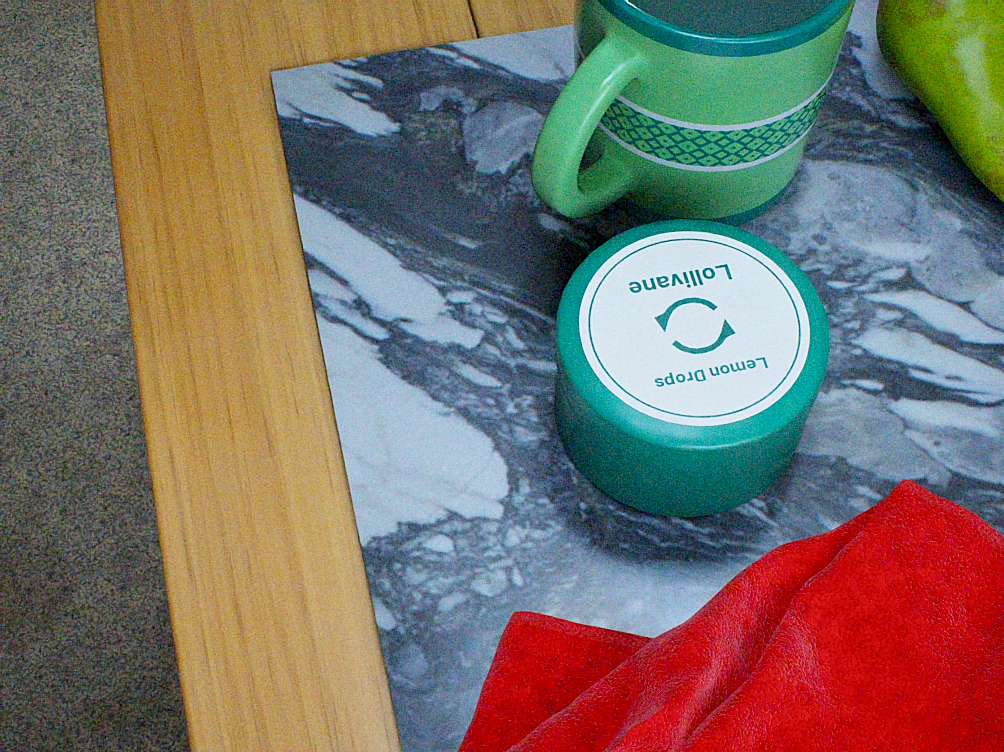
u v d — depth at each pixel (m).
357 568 0.555
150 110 0.645
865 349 0.595
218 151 0.635
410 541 0.557
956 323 0.601
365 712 0.531
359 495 0.565
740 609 0.530
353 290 0.603
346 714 0.531
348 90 0.647
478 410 0.581
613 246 0.551
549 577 0.552
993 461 0.574
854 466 0.573
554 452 0.574
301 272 0.610
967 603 0.544
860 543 0.543
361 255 0.610
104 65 0.655
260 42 0.661
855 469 0.572
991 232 0.620
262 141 0.638
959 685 0.527
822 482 0.569
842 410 0.583
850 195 0.627
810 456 0.574
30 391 1.442
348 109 0.642
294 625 0.545
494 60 0.655
